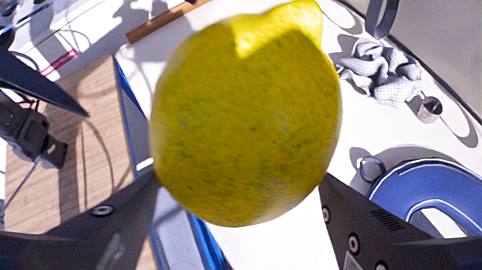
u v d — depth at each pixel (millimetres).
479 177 327
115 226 87
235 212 95
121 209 90
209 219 105
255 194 88
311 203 389
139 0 691
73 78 628
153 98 102
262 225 386
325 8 559
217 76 78
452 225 337
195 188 93
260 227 385
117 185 483
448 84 430
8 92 643
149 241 436
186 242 985
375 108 439
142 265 415
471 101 397
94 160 513
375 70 429
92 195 481
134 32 573
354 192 101
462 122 402
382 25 459
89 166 509
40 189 504
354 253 89
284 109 77
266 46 78
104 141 529
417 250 58
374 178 389
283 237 374
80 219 81
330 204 109
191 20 596
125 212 93
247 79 76
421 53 452
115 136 530
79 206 475
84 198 481
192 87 81
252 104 76
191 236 992
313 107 80
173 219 1030
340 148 418
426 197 339
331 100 84
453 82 416
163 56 558
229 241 382
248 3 596
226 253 378
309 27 80
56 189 498
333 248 106
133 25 740
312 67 80
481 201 310
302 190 93
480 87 365
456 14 338
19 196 504
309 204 389
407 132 412
